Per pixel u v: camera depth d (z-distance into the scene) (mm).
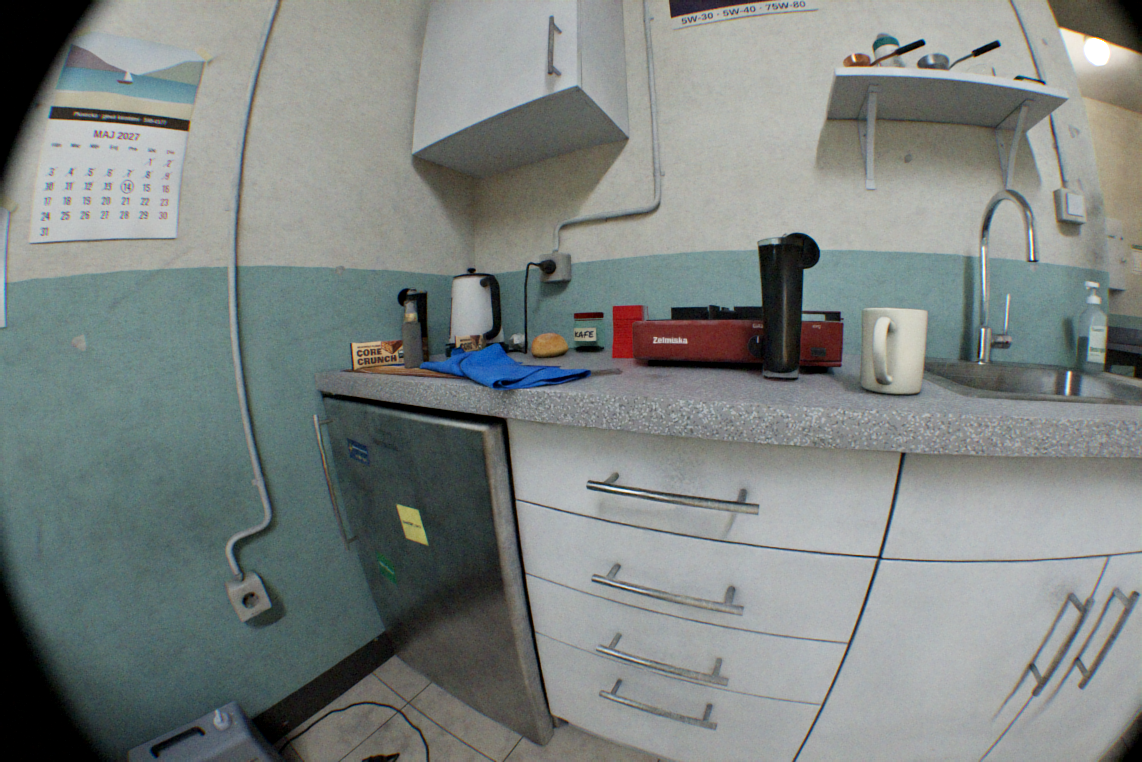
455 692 734
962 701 290
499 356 594
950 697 299
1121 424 168
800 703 402
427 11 824
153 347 402
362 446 663
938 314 683
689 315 720
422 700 752
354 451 684
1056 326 534
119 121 243
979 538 284
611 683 543
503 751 636
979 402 291
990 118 488
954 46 502
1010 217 552
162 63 272
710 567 432
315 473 741
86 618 208
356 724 626
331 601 741
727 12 732
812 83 700
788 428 333
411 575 676
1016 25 385
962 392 329
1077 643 205
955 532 298
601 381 498
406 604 722
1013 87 361
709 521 423
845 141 703
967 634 291
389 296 927
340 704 672
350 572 806
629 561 481
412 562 661
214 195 470
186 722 315
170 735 243
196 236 454
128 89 233
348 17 609
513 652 577
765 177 805
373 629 845
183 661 366
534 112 761
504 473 534
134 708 225
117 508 320
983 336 577
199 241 462
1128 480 181
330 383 691
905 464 319
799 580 385
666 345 606
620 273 1010
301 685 607
